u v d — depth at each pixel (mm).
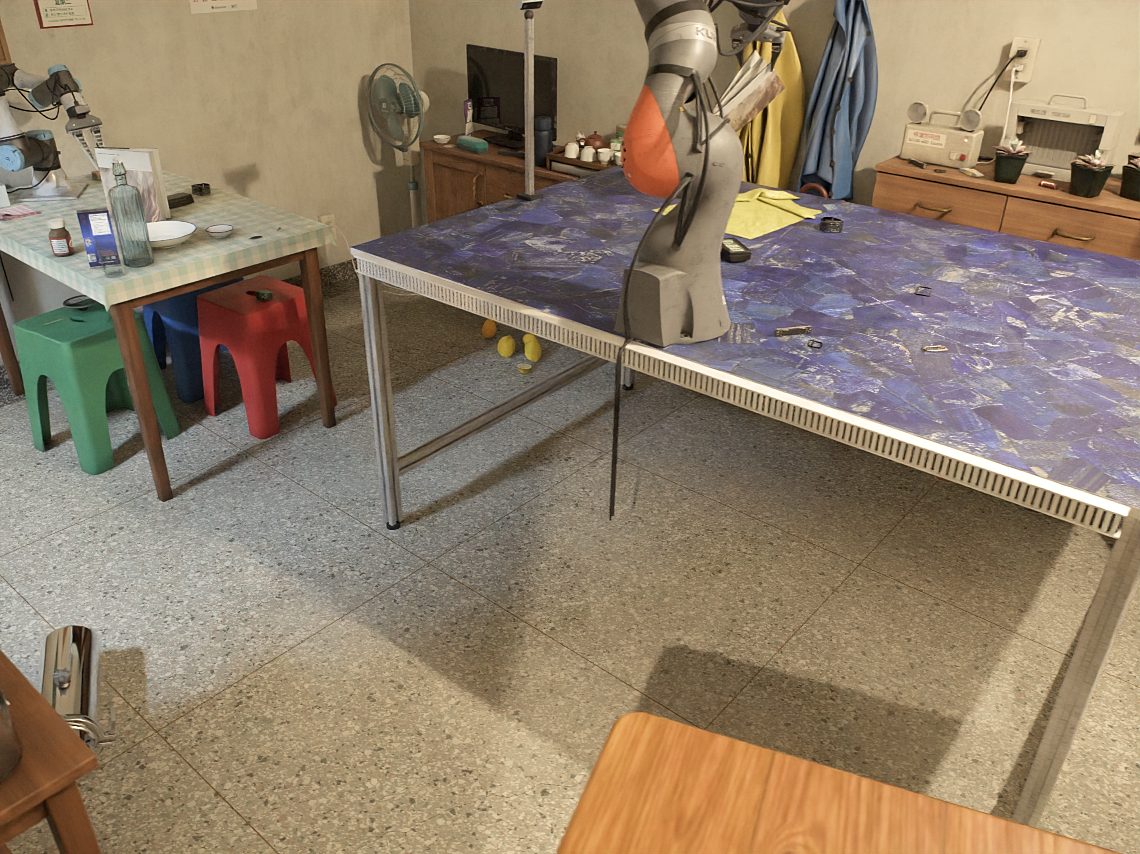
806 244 2507
